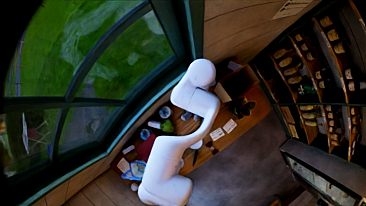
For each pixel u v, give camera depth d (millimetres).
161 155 227
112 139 498
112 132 490
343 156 777
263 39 635
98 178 662
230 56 665
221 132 840
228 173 1955
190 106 268
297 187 2403
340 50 336
